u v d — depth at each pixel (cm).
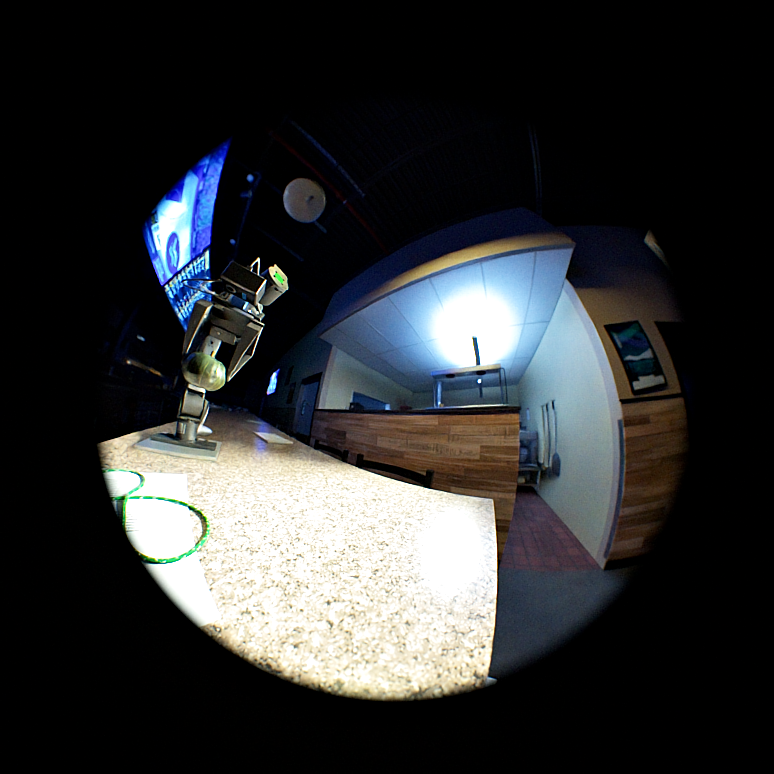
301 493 23.0
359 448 181.0
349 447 191.9
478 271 117.7
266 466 30.3
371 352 326.0
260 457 35.1
